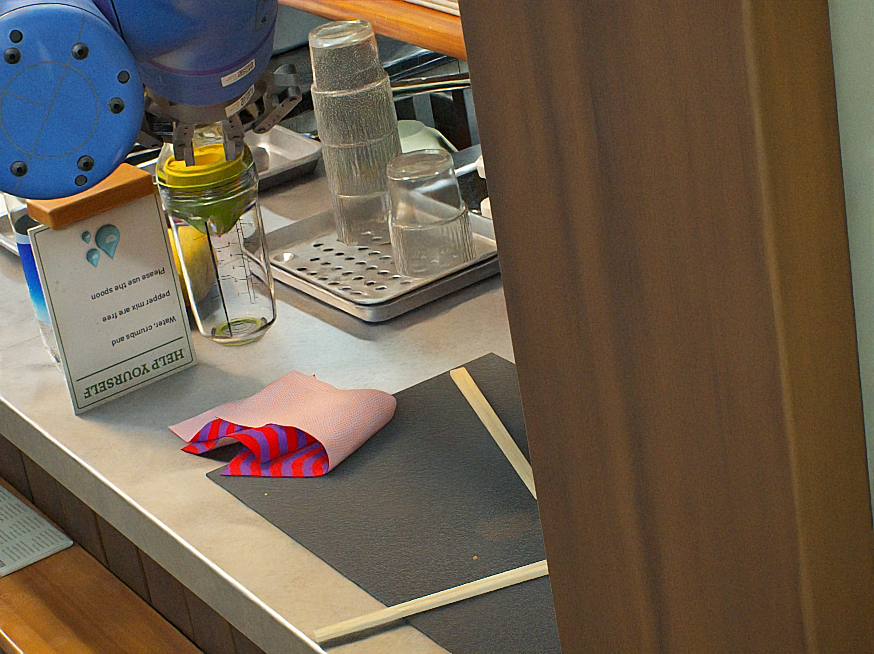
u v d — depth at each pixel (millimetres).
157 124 1471
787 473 636
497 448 1420
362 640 1236
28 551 2067
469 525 1332
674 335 662
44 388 1633
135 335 1591
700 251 634
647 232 655
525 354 748
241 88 1340
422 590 1271
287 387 1537
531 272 724
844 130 630
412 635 1232
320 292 1678
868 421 669
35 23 1038
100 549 2025
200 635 1860
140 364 1600
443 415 1477
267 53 1339
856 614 666
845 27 619
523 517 1331
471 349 1574
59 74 1049
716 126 605
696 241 634
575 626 788
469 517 1341
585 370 716
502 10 681
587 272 693
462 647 1207
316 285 1696
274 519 1380
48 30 1040
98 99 1059
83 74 1052
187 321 1613
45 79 1048
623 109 642
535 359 743
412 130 2889
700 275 638
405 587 1277
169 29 1222
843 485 647
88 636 1916
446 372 1539
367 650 1225
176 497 1435
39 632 1937
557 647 1192
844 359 633
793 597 657
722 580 689
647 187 646
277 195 1941
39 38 1040
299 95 1440
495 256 1685
